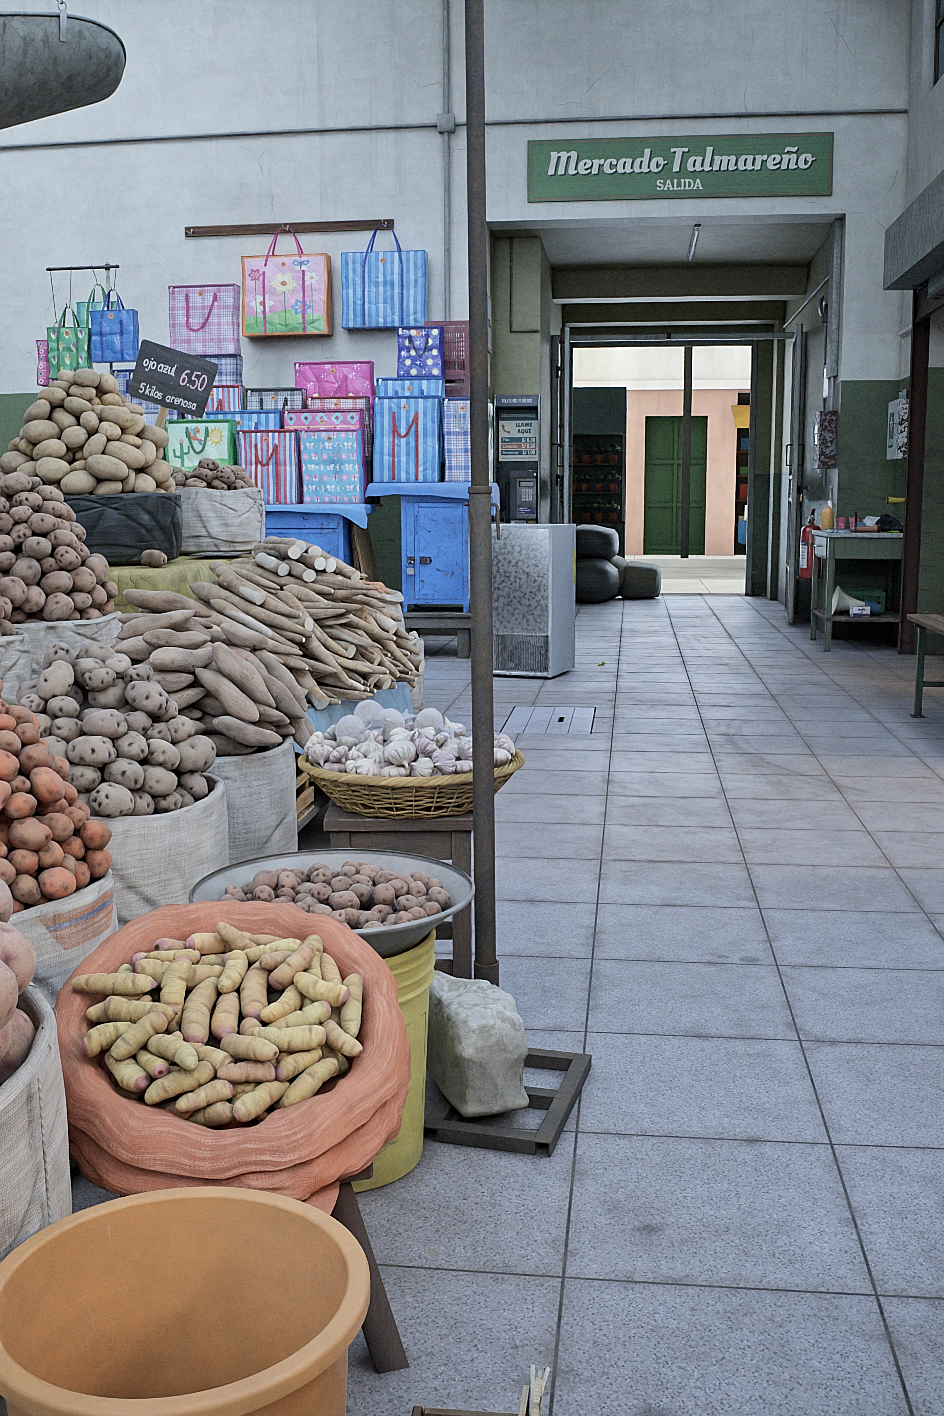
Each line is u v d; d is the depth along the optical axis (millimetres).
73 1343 1131
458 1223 1796
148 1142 1336
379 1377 1473
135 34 9155
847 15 8562
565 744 5329
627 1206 1837
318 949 1589
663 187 8881
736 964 2801
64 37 2184
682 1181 1904
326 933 1641
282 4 8998
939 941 2933
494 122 8933
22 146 9363
